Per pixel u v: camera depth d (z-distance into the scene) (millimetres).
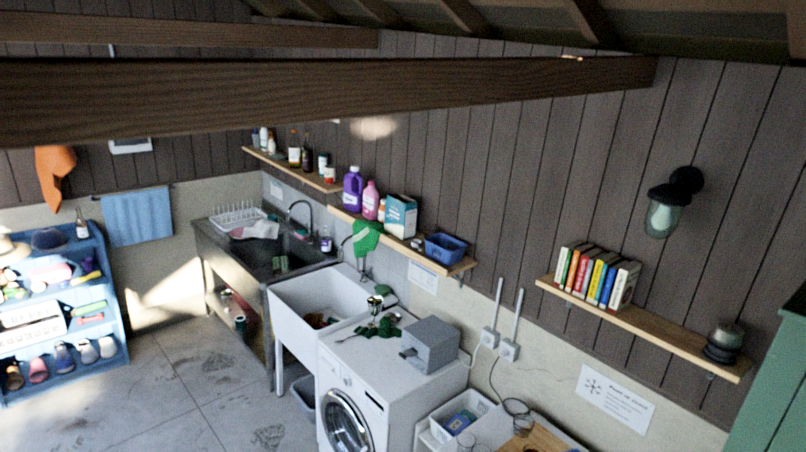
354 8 2820
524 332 2262
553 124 1901
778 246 1445
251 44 2139
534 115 1956
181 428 3053
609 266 1738
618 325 1891
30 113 559
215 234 3585
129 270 3628
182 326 4002
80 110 588
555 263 2043
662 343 1619
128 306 3721
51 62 556
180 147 3553
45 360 3404
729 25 1495
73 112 584
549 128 1919
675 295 1700
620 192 1761
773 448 1121
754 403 1128
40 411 3121
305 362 2819
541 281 1938
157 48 3234
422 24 2588
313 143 3304
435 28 2561
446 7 2031
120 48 3101
